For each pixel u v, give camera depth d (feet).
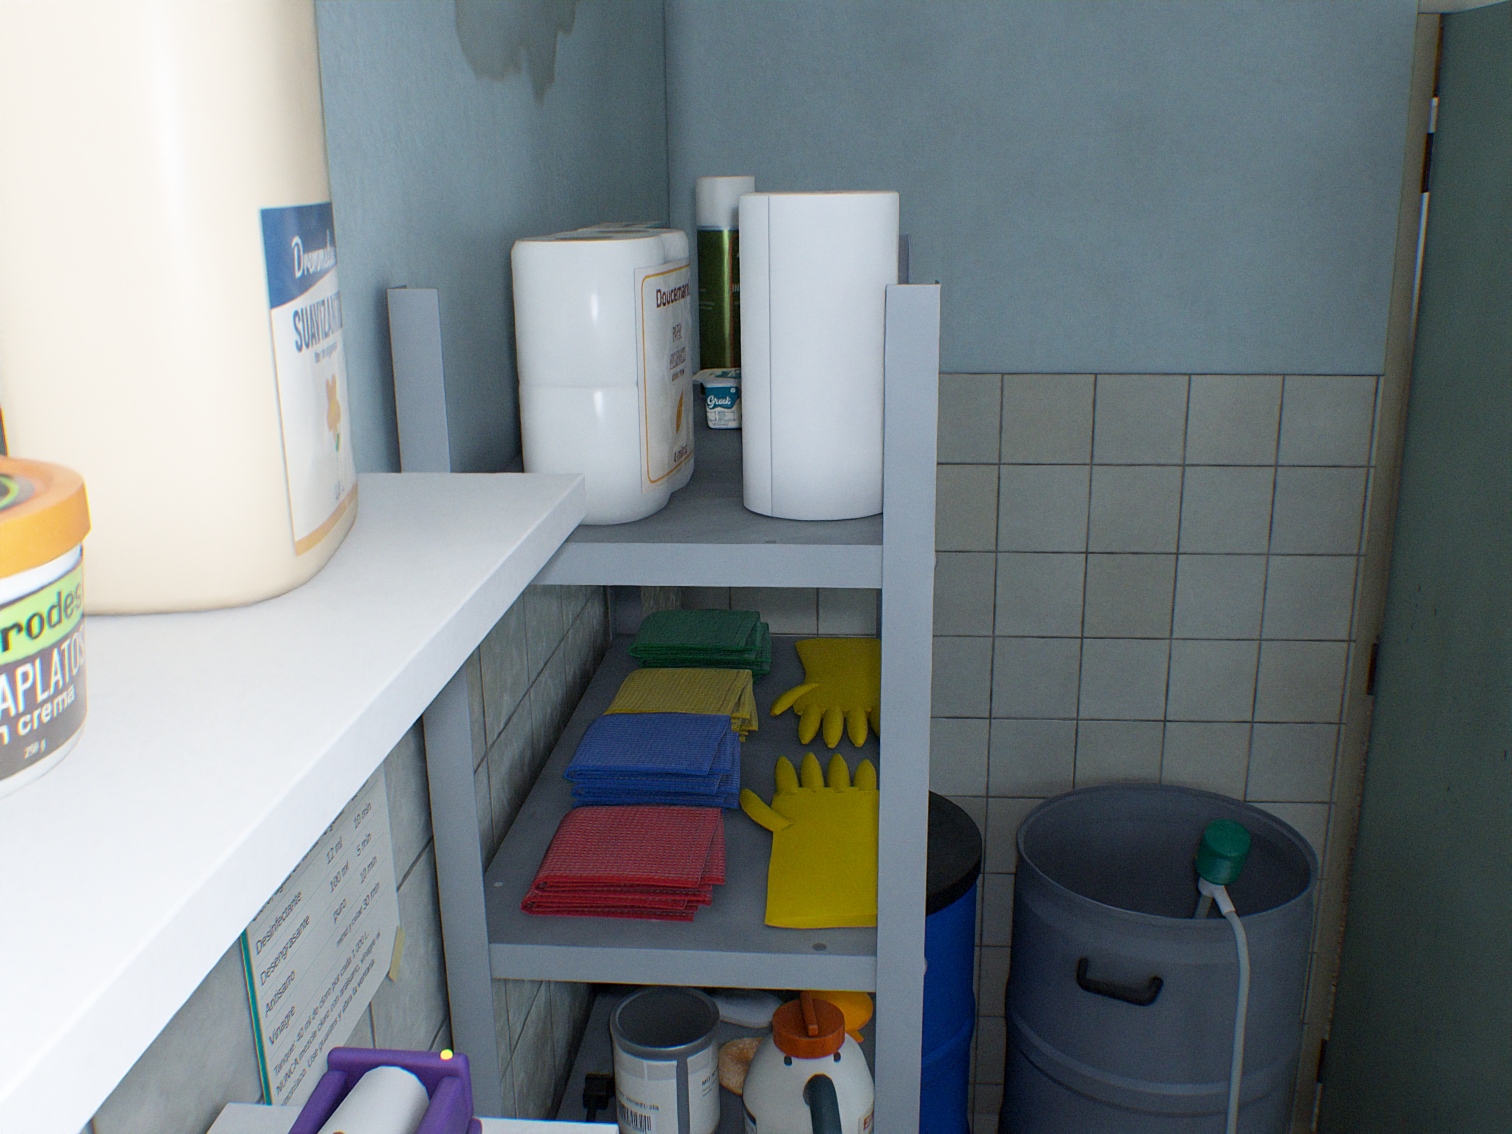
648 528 3.153
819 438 3.139
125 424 1.215
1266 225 6.985
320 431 1.394
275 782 0.923
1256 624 7.557
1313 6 6.678
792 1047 4.163
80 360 1.196
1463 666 6.498
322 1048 2.621
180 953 0.766
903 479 2.936
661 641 5.038
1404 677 7.180
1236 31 6.740
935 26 6.851
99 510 1.234
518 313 3.102
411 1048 3.166
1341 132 6.830
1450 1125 6.549
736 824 3.947
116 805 0.890
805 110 7.014
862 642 5.347
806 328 3.074
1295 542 7.413
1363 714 7.663
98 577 1.251
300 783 0.933
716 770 3.971
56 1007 0.669
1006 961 8.257
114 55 1.132
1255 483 7.342
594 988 5.326
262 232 1.246
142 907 0.763
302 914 2.529
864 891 3.500
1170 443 7.321
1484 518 6.286
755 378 3.177
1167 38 6.777
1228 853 5.872
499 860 3.752
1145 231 7.043
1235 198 6.961
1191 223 7.013
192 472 1.236
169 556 1.252
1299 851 7.051
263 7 1.230
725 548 3.018
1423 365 6.938
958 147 7.004
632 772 3.974
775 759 4.380
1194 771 7.824
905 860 3.183
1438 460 6.772
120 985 0.703
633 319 3.088
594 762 4.009
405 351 2.945
